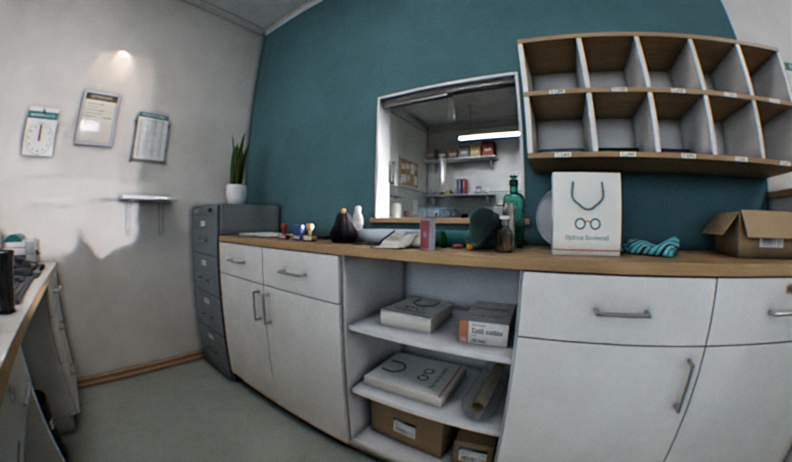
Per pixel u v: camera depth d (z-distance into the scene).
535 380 0.642
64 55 0.717
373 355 1.118
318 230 1.619
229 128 1.864
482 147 4.097
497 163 4.218
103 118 1.042
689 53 0.540
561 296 0.619
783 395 0.254
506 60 1.081
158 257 1.446
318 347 1.017
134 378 1.172
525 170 1.070
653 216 0.826
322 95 1.610
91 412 0.738
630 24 0.794
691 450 0.394
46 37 0.567
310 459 0.939
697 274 0.448
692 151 0.665
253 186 1.971
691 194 0.742
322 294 0.994
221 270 1.400
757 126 0.427
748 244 0.453
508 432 0.669
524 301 0.663
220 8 1.549
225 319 1.407
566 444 0.585
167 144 1.460
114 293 1.169
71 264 0.934
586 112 0.783
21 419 0.129
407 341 0.867
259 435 1.032
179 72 1.441
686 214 0.756
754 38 0.473
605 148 0.820
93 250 1.063
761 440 0.263
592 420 0.558
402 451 0.922
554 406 0.612
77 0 0.650
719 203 0.679
